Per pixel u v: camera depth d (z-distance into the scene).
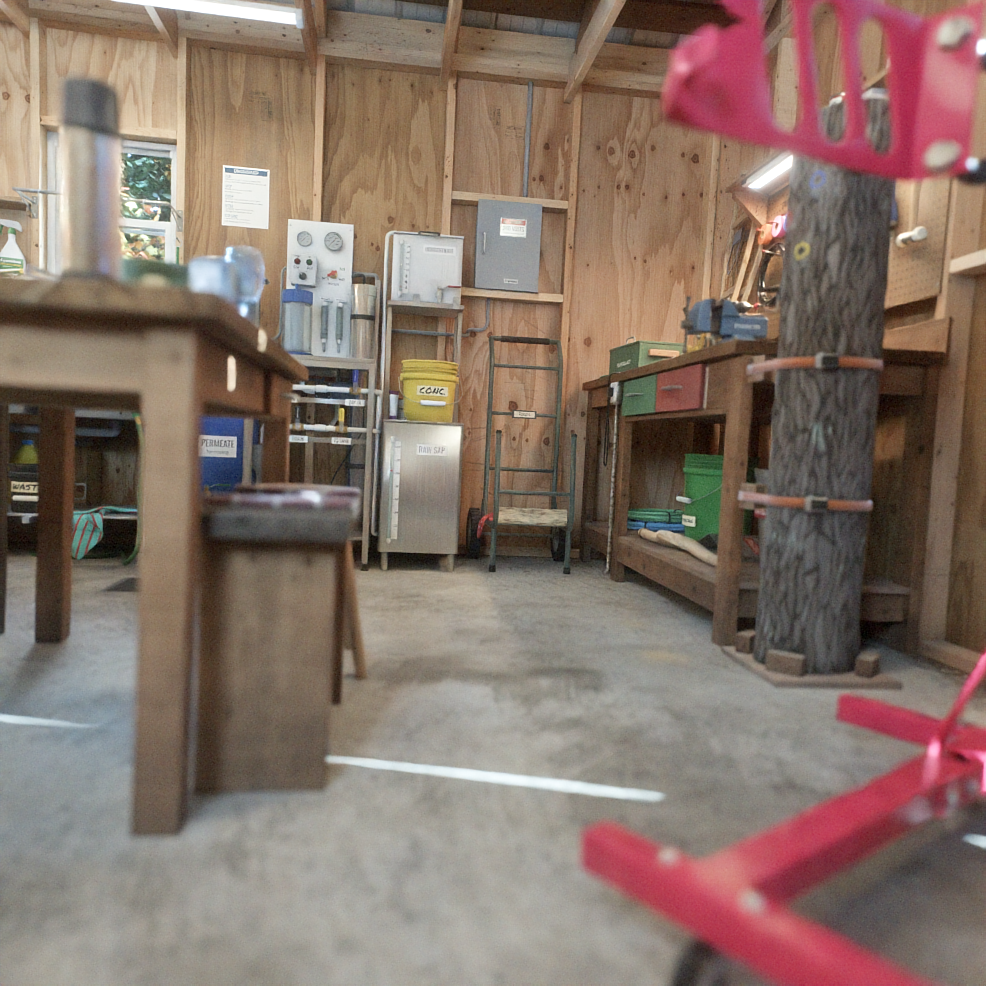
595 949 0.949
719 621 2.449
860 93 1.183
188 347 1.120
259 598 1.291
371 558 3.900
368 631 2.427
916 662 2.397
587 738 1.624
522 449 4.282
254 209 4.035
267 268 4.063
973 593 2.422
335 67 4.045
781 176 3.409
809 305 2.118
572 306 4.267
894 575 2.557
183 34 3.866
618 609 2.948
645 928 0.995
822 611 2.119
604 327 4.296
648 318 4.323
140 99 3.943
